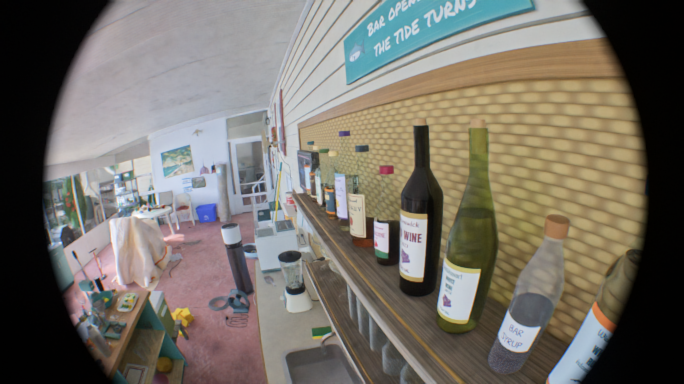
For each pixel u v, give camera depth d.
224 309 2.587
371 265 0.553
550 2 0.160
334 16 0.976
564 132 0.211
